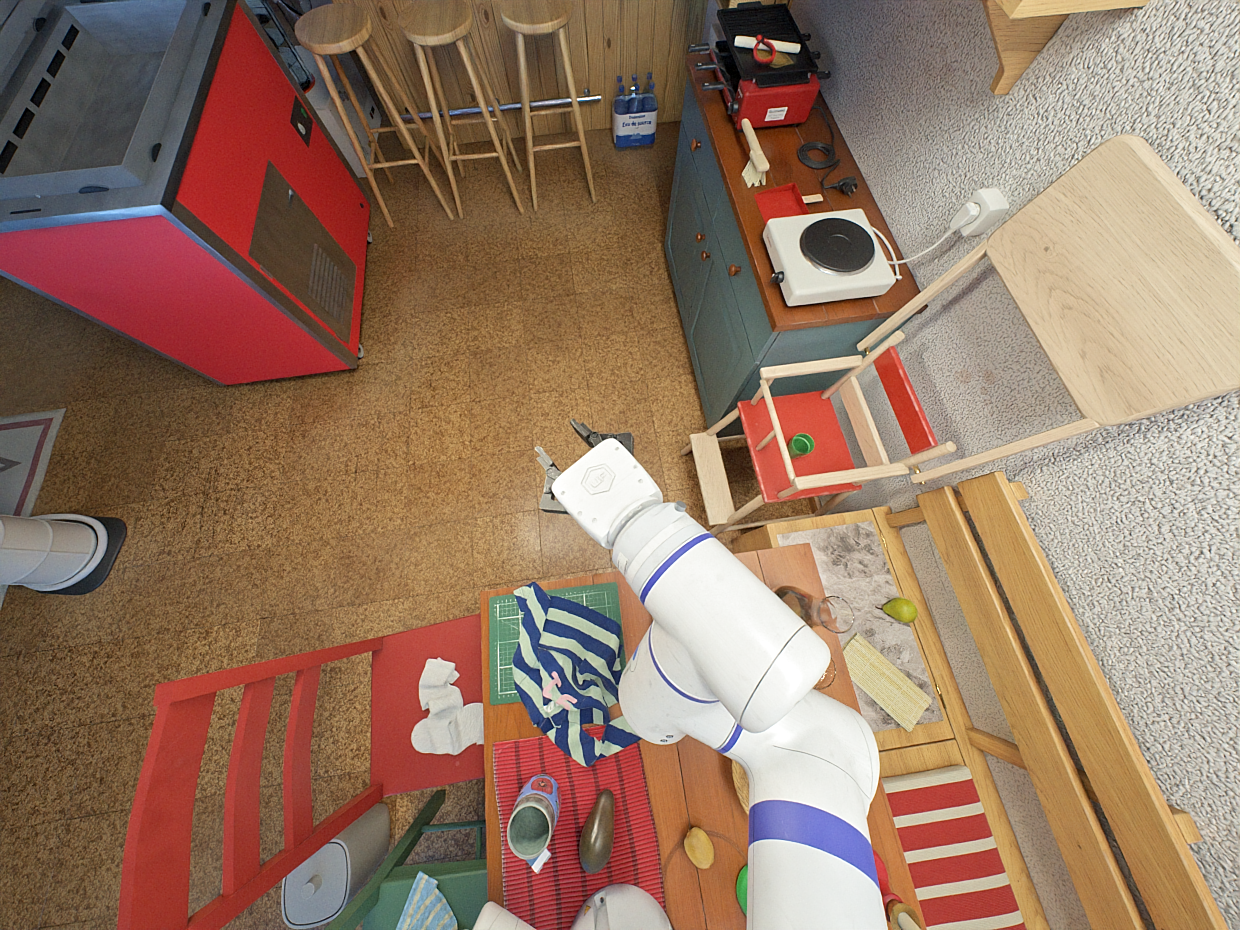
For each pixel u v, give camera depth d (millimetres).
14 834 1320
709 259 1397
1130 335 571
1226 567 556
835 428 1179
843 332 1045
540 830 669
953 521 932
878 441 1019
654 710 377
